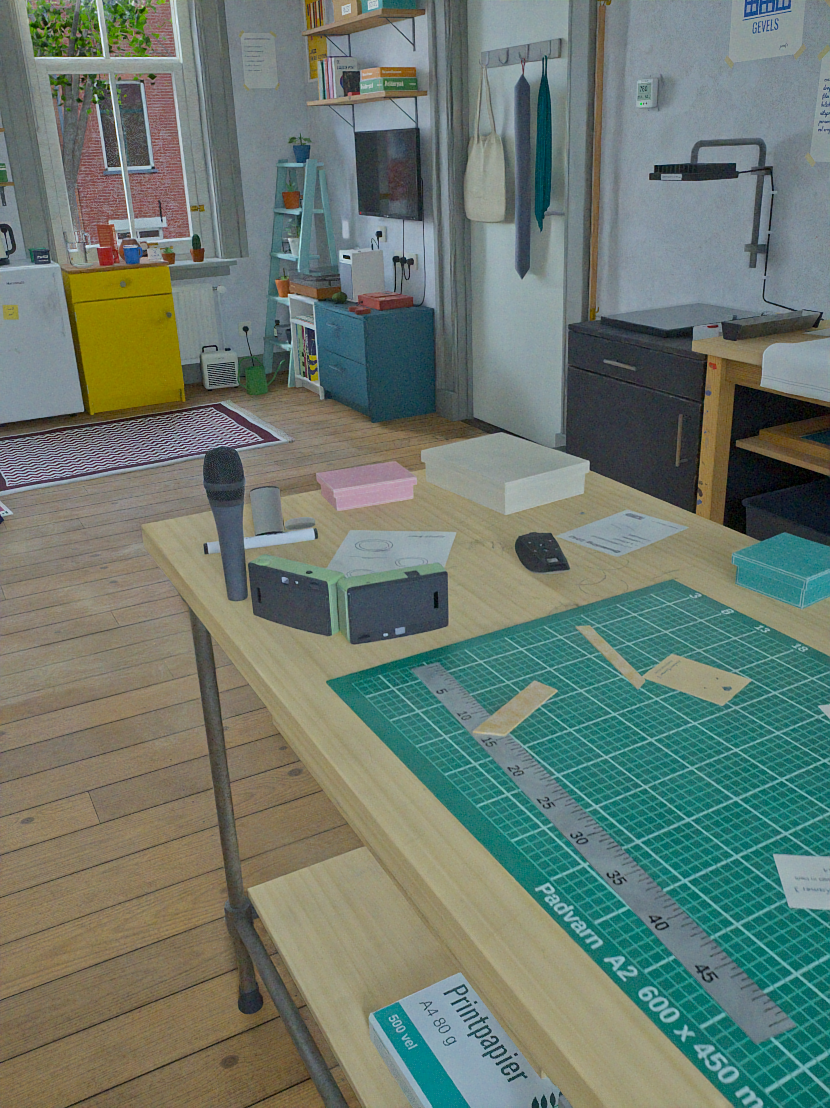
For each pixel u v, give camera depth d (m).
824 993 0.611
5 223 5.594
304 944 1.553
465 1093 1.244
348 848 2.110
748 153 3.215
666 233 3.621
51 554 3.728
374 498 1.471
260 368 6.059
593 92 3.802
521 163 4.346
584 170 3.900
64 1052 1.657
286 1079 1.593
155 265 5.575
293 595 1.085
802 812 0.773
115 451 4.956
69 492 4.405
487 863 0.737
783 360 2.366
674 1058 0.576
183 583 1.256
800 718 0.896
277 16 5.922
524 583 1.196
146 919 1.937
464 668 1.003
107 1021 1.713
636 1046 0.584
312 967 1.509
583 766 0.840
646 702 0.931
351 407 5.613
